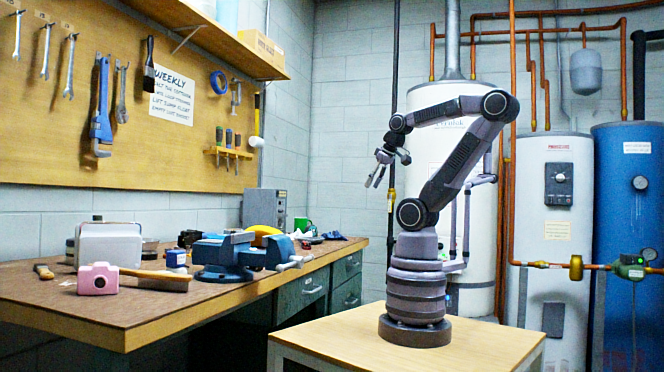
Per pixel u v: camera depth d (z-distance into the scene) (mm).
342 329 1204
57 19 1217
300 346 1060
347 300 1997
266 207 2089
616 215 2278
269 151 2695
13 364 1130
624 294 2225
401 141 1231
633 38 2482
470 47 2956
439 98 2456
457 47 2671
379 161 1250
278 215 2128
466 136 1069
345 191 3272
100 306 743
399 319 1116
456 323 1299
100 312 705
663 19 2611
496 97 1014
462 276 2371
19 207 1144
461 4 3049
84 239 998
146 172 1625
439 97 2456
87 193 1384
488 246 2427
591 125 2718
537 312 2288
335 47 3362
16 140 1112
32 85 1152
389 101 3193
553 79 2815
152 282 906
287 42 2932
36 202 1198
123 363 682
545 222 2295
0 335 1095
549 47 2831
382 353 1024
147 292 875
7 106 1083
